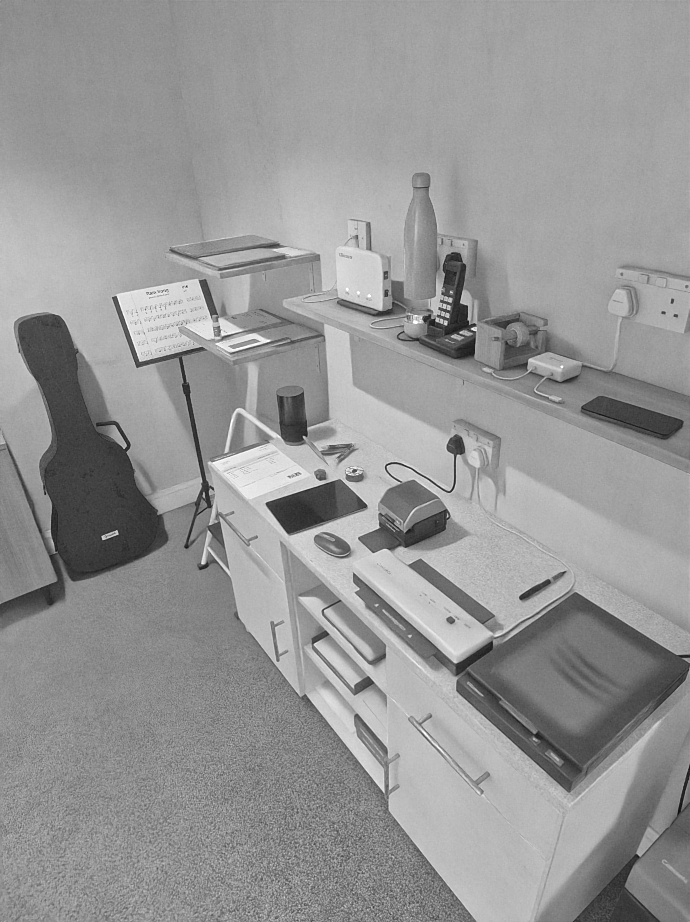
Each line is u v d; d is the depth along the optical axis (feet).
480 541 4.928
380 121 4.816
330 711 6.084
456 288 4.154
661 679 3.461
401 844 5.212
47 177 7.155
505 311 4.401
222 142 7.158
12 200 7.040
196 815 5.509
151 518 8.760
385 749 5.323
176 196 8.122
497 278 4.360
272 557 5.554
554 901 3.896
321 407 7.273
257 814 5.499
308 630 5.901
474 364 4.011
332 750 6.047
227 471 6.087
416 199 4.030
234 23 6.095
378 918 4.713
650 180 3.230
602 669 3.547
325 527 5.190
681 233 3.189
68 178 7.290
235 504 5.966
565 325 4.007
